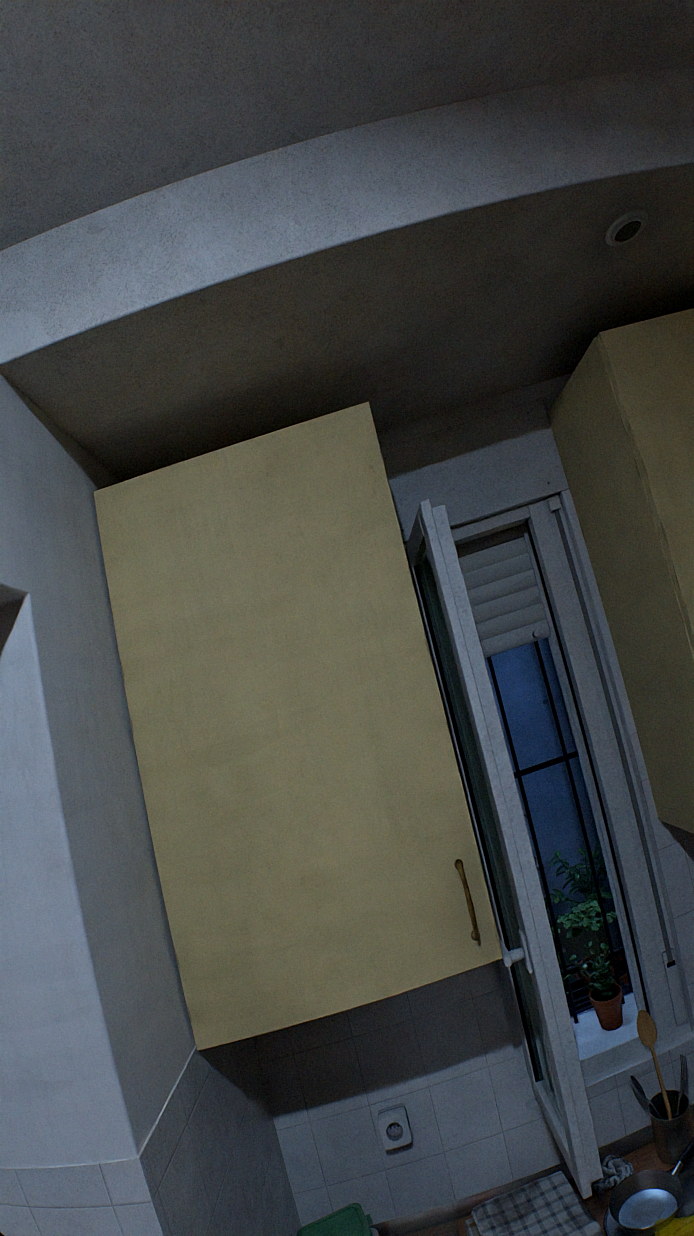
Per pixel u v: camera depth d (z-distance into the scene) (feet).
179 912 3.199
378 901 3.183
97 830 2.704
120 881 2.802
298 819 3.255
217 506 3.520
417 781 3.267
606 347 3.602
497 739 3.344
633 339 3.606
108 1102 2.250
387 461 4.718
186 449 4.039
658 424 3.523
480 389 4.591
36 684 2.507
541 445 4.704
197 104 2.390
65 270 2.684
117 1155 2.215
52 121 2.215
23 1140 2.223
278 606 3.425
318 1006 3.110
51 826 2.420
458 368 4.157
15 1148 2.216
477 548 4.969
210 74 2.279
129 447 3.766
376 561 3.448
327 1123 4.028
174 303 2.682
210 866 3.231
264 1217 3.290
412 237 2.759
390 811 3.248
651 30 2.533
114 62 2.085
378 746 3.299
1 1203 2.156
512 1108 4.006
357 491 3.510
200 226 2.693
